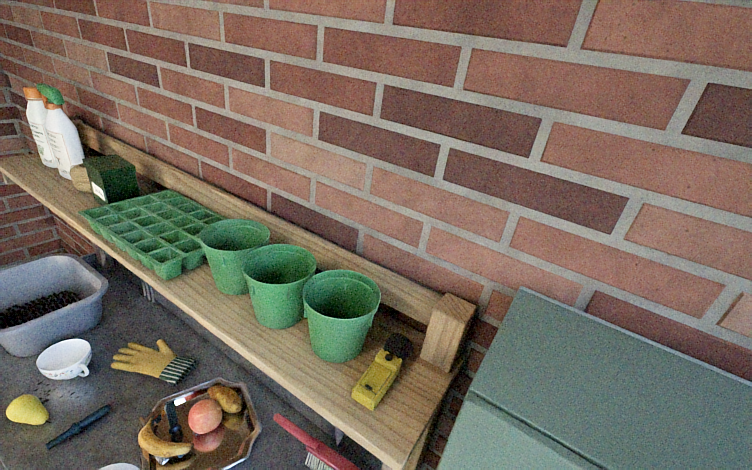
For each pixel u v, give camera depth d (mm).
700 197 402
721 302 427
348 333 558
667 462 324
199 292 711
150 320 1267
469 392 372
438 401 564
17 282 1216
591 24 403
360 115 616
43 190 986
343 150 662
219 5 707
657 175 416
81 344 1080
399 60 541
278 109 712
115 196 921
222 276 689
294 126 705
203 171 933
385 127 598
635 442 338
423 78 530
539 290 545
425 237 630
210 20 730
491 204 543
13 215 1713
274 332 646
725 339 438
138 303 1332
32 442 872
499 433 348
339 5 563
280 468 898
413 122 563
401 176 611
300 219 788
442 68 510
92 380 1039
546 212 500
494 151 513
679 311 453
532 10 429
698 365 444
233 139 821
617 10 387
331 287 648
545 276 532
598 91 420
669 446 339
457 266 614
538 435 334
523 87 461
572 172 467
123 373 1072
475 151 529
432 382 594
